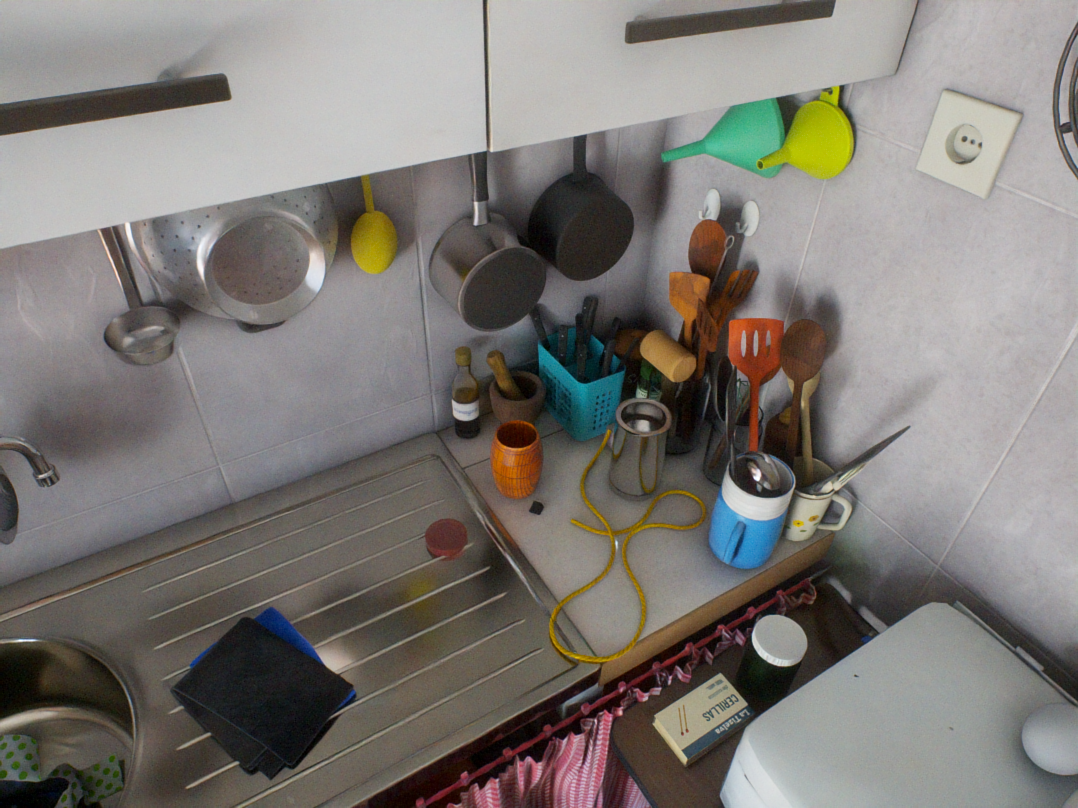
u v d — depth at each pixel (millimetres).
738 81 661
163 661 897
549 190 1047
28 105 377
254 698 843
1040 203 691
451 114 536
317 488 1114
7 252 750
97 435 916
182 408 957
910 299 846
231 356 952
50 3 381
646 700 939
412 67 502
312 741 827
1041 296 717
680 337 1143
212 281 760
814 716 760
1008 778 714
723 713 906
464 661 909
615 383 1163
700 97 648
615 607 971
